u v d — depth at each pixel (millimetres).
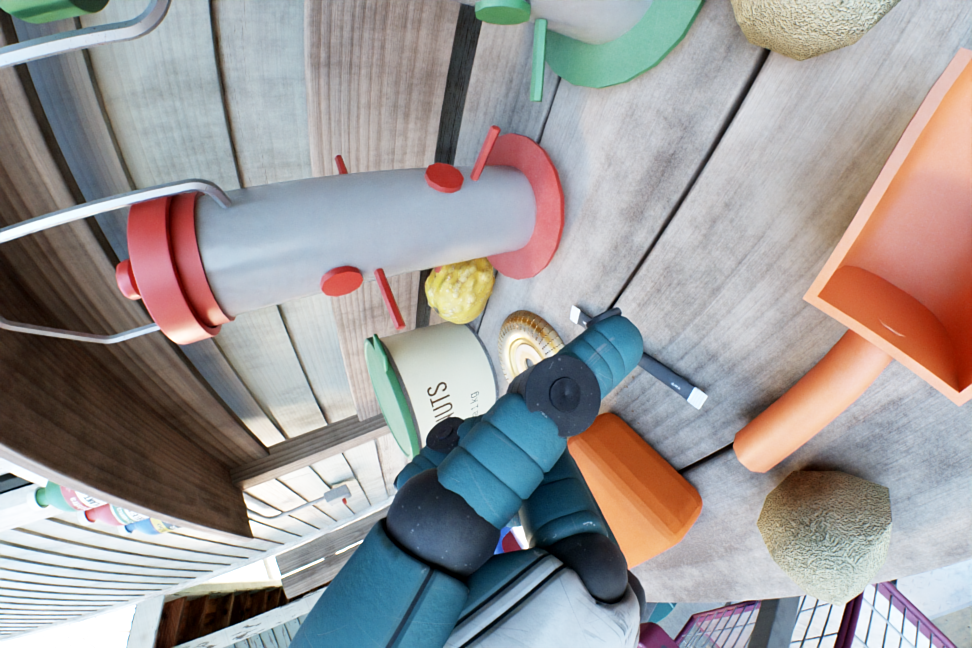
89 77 137
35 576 401
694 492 171
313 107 236
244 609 1873
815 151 92
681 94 130
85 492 179
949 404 66
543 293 262
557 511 57
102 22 122
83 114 151
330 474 1042
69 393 190
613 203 184
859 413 97
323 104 239
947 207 54
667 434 192
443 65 269
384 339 350
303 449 631
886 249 76
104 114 165
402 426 323
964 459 60
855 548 71
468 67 345
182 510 324
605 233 196
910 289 73
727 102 114
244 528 496
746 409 145
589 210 201
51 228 149
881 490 82
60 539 412
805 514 94
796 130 96
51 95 123
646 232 172
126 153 201
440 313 302
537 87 130
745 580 154
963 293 55
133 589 857
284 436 704
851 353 78
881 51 60
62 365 189
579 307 233
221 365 443
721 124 121
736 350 144
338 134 267
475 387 350
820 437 113
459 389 338
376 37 220
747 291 133
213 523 392
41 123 108
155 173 231
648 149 155
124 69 156
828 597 75
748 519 150
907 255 71
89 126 160
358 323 475
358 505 1581
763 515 118
